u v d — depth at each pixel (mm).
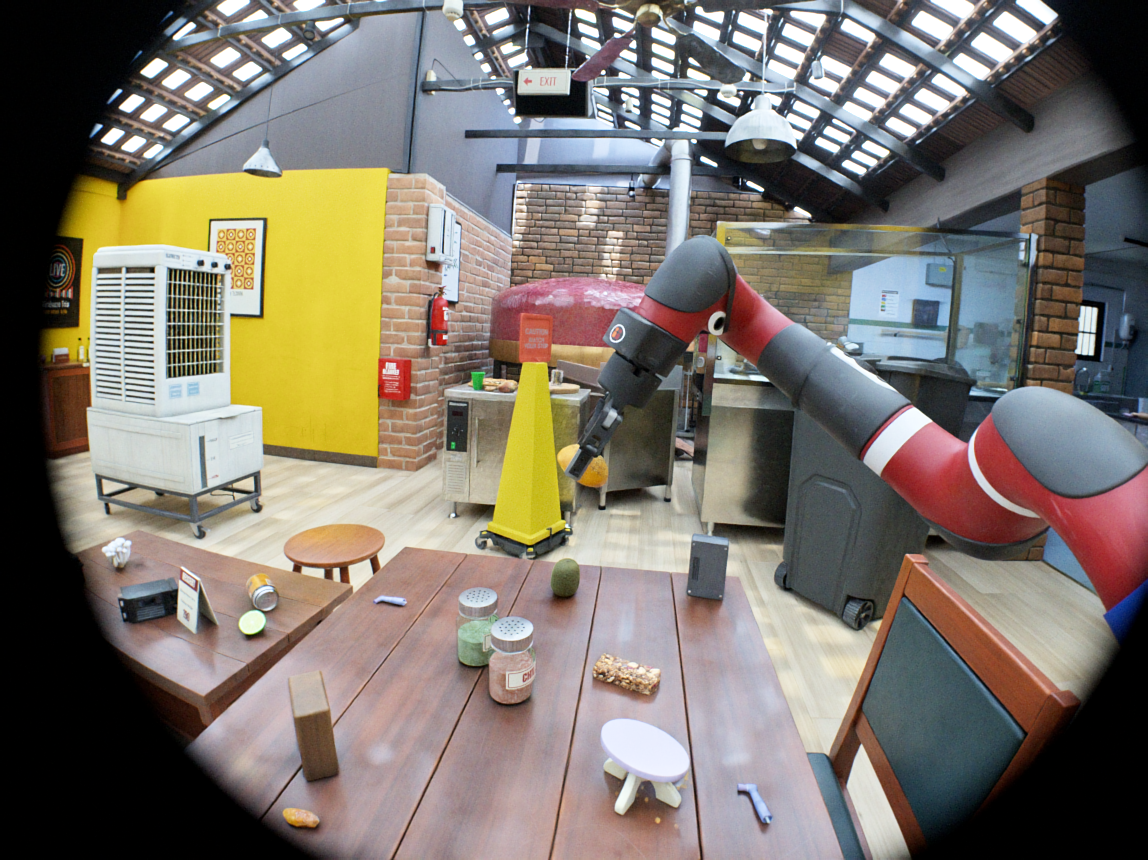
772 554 2814
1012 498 373
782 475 2884
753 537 3051
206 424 2406
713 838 424
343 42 3689
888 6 2544
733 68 2059
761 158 2881
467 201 4937
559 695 626
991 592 2367
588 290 4207
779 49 3441
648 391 625
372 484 3549
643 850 410
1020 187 2768
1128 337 5793
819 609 2223
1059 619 2052
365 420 3915
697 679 674
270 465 3749
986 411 2764
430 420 4143
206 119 3772
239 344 3945
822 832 425
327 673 616
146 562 1305
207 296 2652
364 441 3931
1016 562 2725
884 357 1984
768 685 664
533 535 2528
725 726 583
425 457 4093
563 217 6406
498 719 573
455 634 741
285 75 3747
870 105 3511
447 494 3017
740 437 2883
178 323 2397
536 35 4637
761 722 591
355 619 749
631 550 2770
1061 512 322
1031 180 2660
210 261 2570
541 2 1669
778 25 3116
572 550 2723
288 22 2686
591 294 4148
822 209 5680
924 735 628
